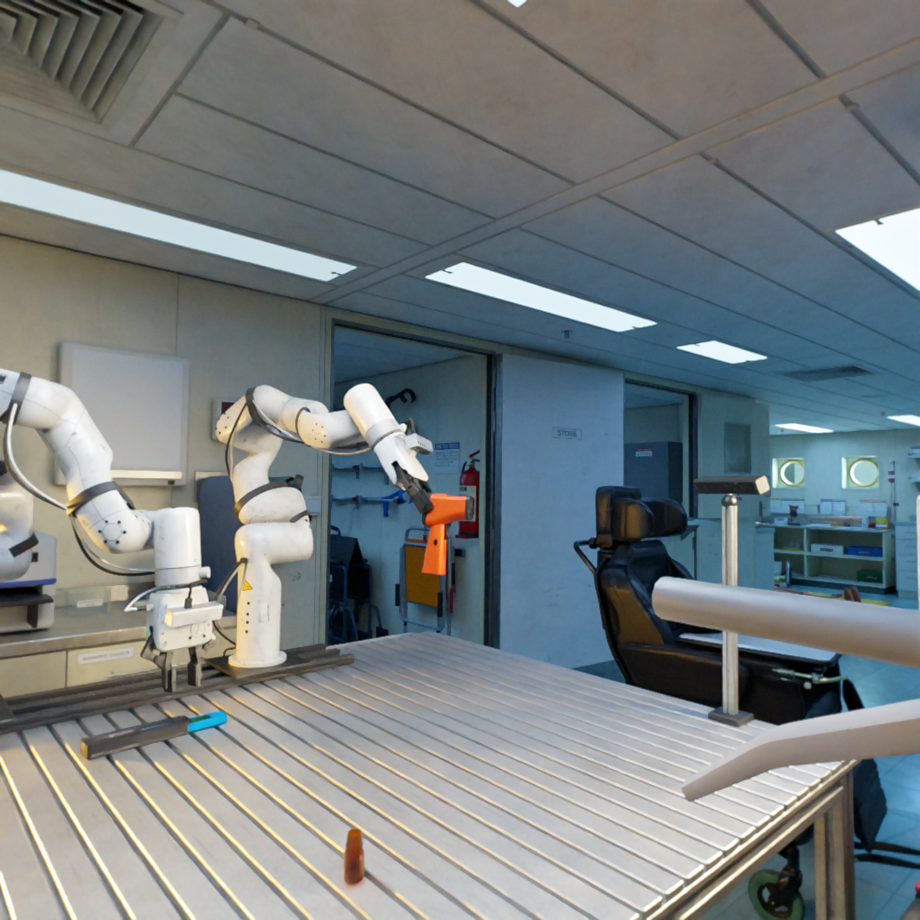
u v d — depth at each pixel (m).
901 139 1.496
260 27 1.160
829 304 2.805
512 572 3.550
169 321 2.470
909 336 3.365
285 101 1.371
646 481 5.951
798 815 0.977
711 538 5.116
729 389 5.191
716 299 2.750
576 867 0.745
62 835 0.802
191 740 1.099
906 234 2.031
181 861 0.748
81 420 1.143
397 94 1.350
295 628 2.780
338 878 0.719
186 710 1.243
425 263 2.361
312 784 0.942
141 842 0.787
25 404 1.061
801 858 2.228
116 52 1.224
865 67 1.243
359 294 2.737
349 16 1.122
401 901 0.687
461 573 3.950
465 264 2.342
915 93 1.324
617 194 1.781
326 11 1.111
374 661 1.603
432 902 0.679
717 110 1.385
